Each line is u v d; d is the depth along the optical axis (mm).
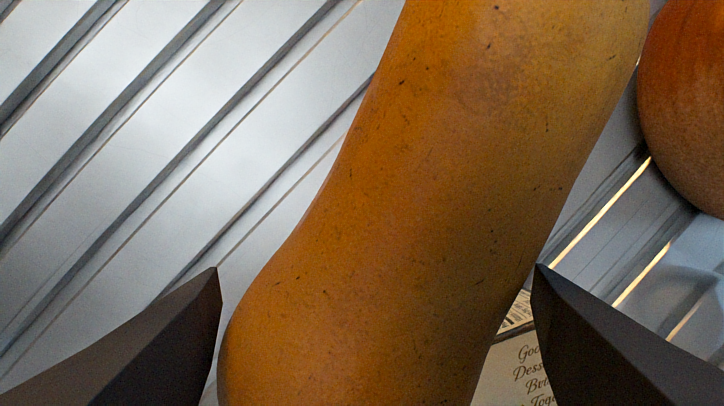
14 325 255
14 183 251
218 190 256
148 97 253
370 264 102
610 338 90
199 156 267
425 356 105
